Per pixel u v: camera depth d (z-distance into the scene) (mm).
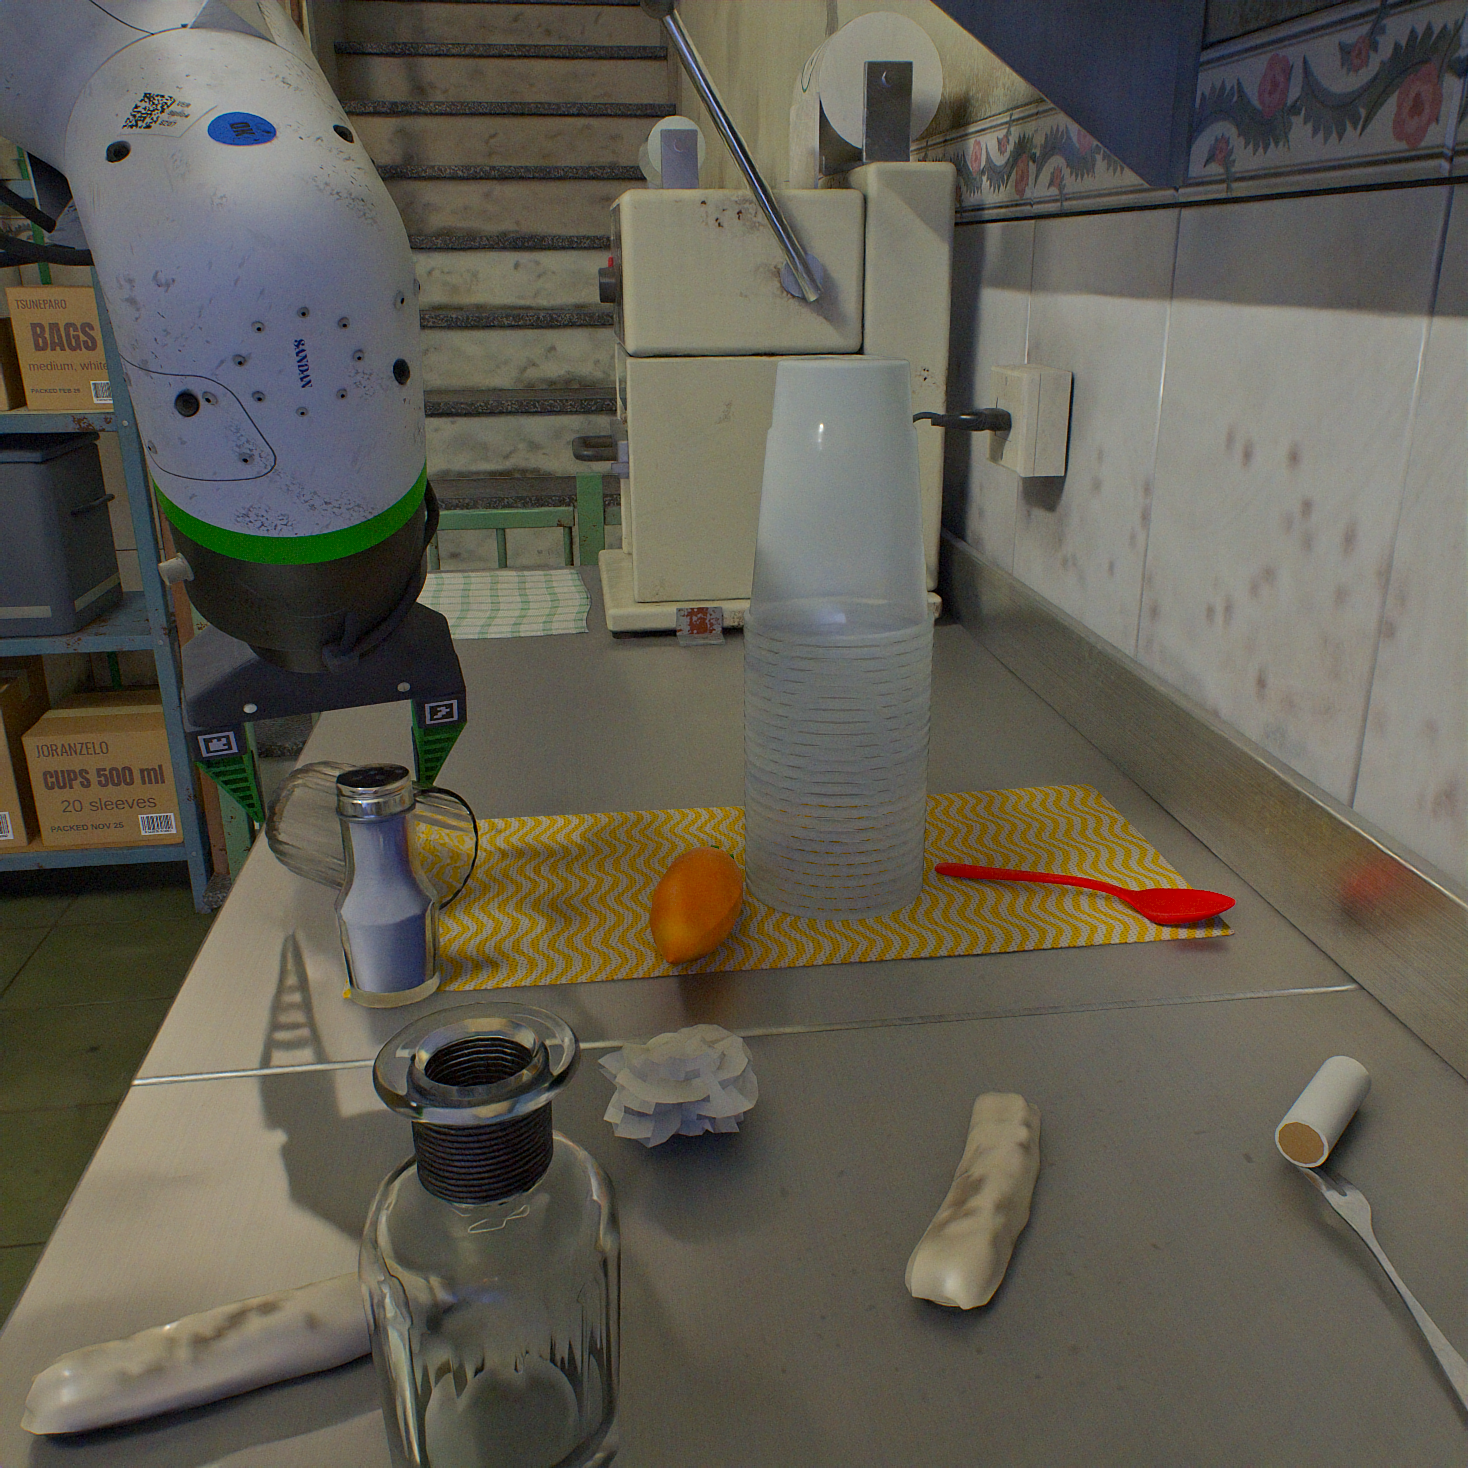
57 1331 419
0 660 2615
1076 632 926
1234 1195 475
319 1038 574
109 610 2536
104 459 3709
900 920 670
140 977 2331
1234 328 720
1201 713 755
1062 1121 516
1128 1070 547
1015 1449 375
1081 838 762
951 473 1260
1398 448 585
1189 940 650
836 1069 549
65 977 2334
